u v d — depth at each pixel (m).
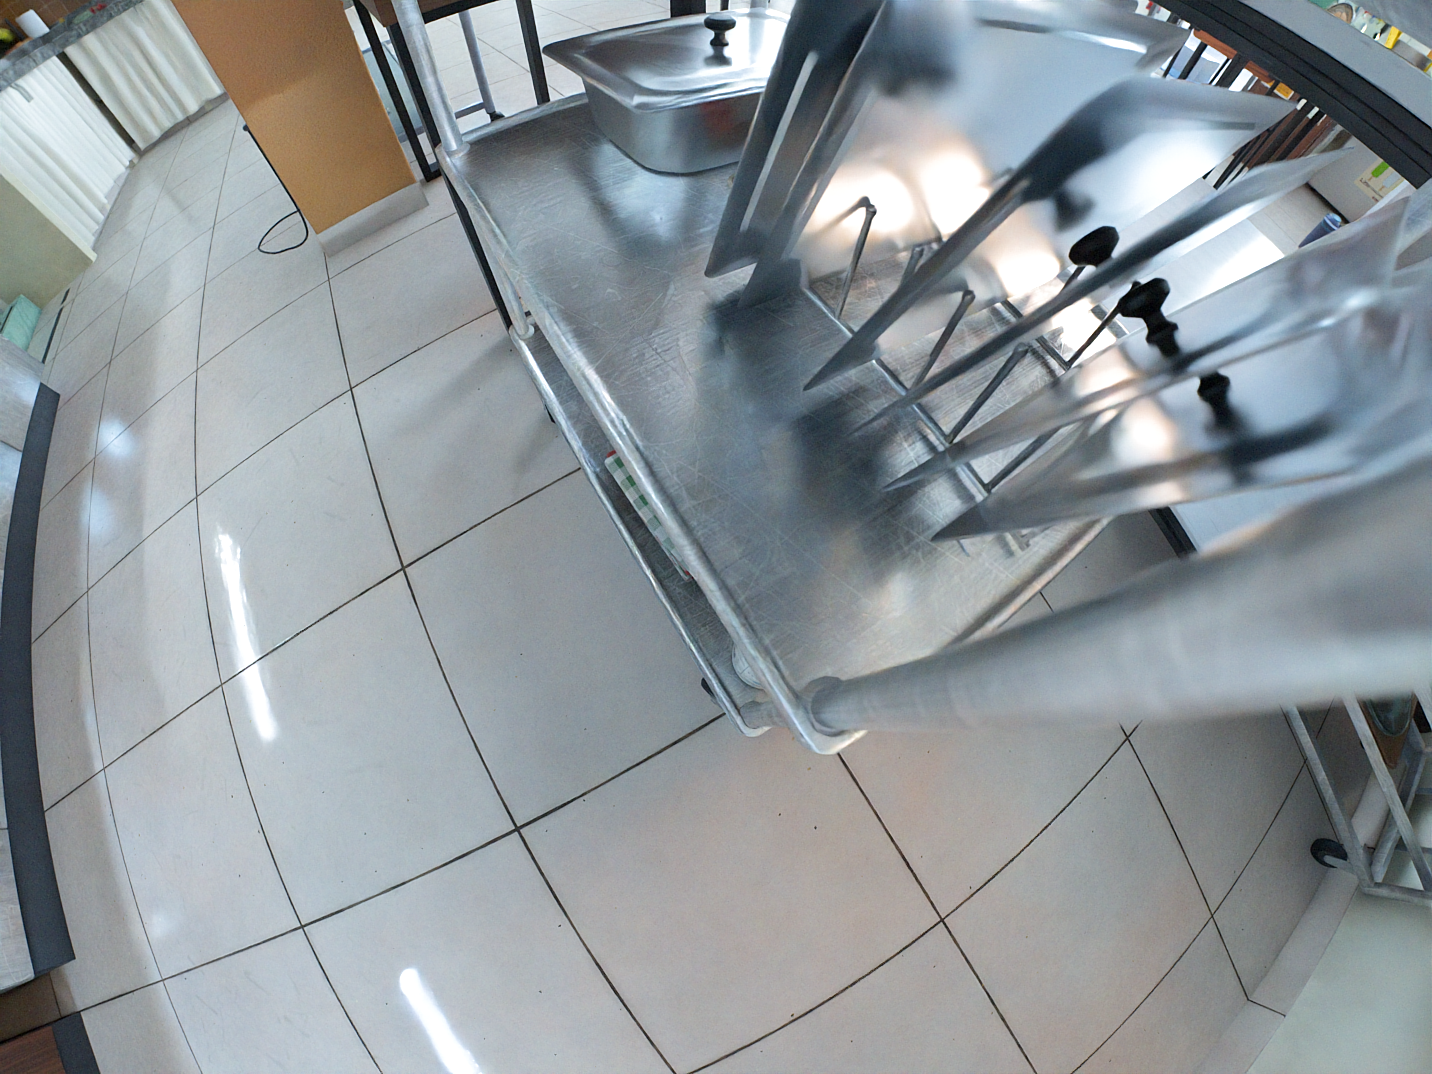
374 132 0.996
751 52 0.382
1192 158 0.152
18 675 0.729
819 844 0.721
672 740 0.782
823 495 0.320
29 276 1.256
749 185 0.266
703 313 0.373
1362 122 0.190
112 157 1.653
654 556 0.676
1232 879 0.620
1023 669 0.087
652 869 0.712
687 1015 0.624
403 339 1.079
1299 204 1.765
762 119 0.210
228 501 0.940
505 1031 0.605
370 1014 0.597
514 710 0.798
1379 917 0.412
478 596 0.864
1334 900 0.516
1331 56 0.182
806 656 0.286
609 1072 0.584
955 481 0.323
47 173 1.171
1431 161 0.159
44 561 0.893
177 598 0.859
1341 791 0.644
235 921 0.633
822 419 0.339
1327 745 0.690
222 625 0.840
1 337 0.834
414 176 1.212
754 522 0.314
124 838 0.662
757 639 0.279
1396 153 0.178
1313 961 0.462
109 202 1.714
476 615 0.852
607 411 0.328
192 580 0.874
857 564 0.304
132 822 0.678
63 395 1.132
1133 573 0.864
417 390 1.022
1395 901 0.404
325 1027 0.577
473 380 1.026
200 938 0.609
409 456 0.964
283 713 0.784
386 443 0.977
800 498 0.319
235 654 0.820
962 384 0.352
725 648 0.634
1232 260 0.960
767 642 0.288
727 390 0.348
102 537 0.916
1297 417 0.106
